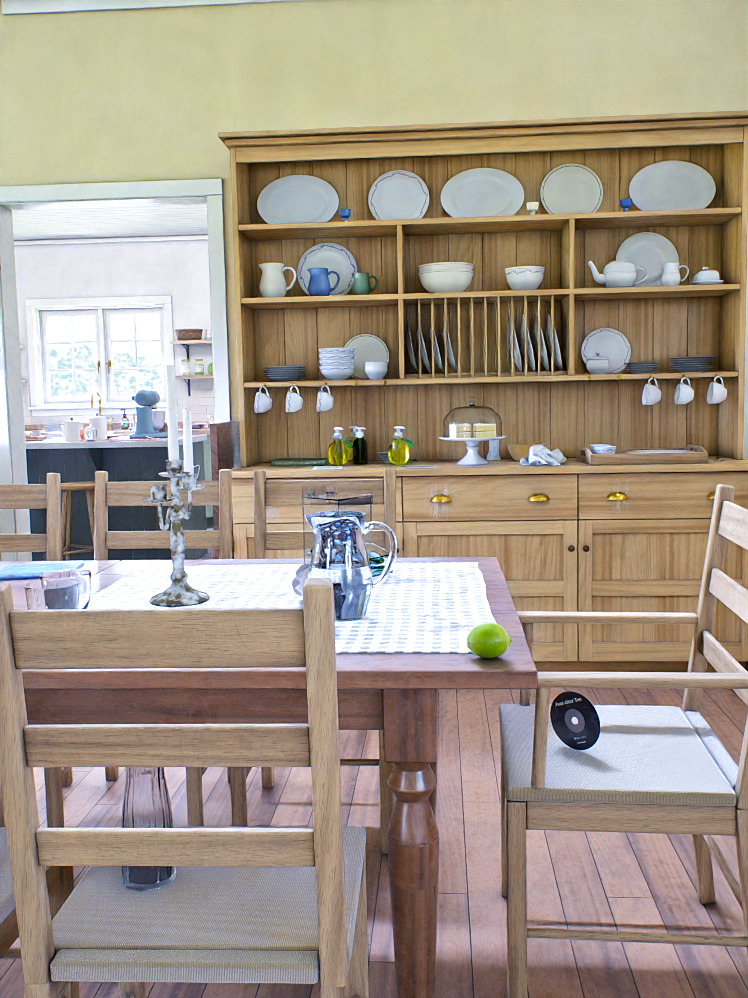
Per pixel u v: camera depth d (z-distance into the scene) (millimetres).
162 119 4328
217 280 4367
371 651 1621
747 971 1996
